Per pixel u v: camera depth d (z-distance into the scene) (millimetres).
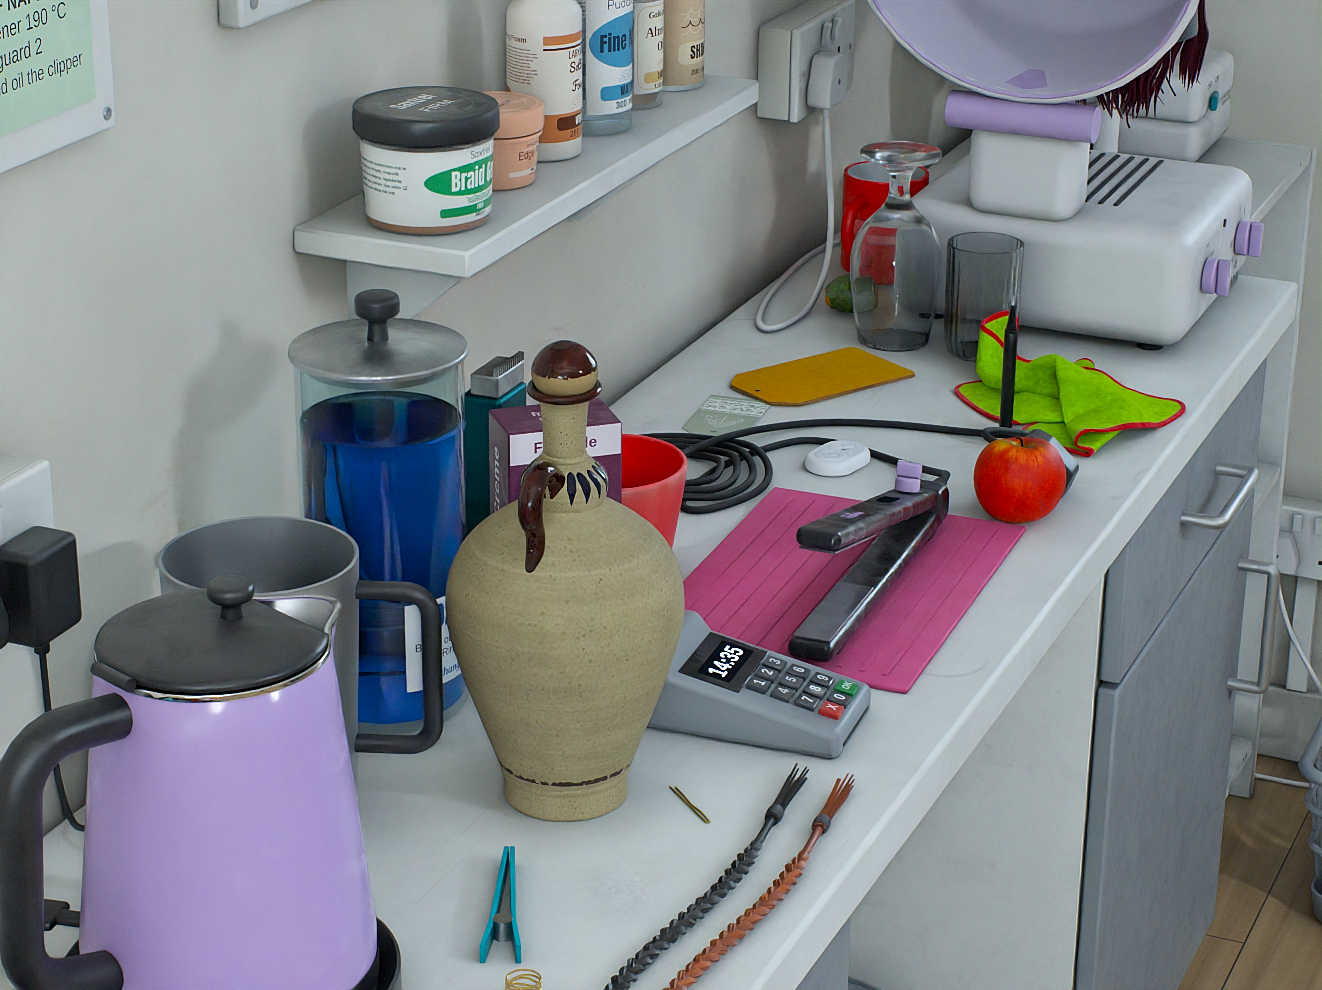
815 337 2552
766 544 2112
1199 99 3025
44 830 1741
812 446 2307
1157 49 2391
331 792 1463
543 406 1660
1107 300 2507
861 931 2564
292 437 1942
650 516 1985
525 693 1669
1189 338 2557
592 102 2097
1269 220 3187
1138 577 2378
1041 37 2549
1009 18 2568
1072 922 2471
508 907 1637
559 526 1665
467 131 1856
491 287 2186
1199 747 2750
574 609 1645
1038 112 2463
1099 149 2876
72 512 1713
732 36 2551
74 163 1656
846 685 1845
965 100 2488
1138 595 2390
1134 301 2497
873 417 2368
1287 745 3529
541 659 1653
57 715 1398
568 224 2296
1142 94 2767
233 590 1451
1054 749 2420
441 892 1652
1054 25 2562
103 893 1463
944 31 2519
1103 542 2145
